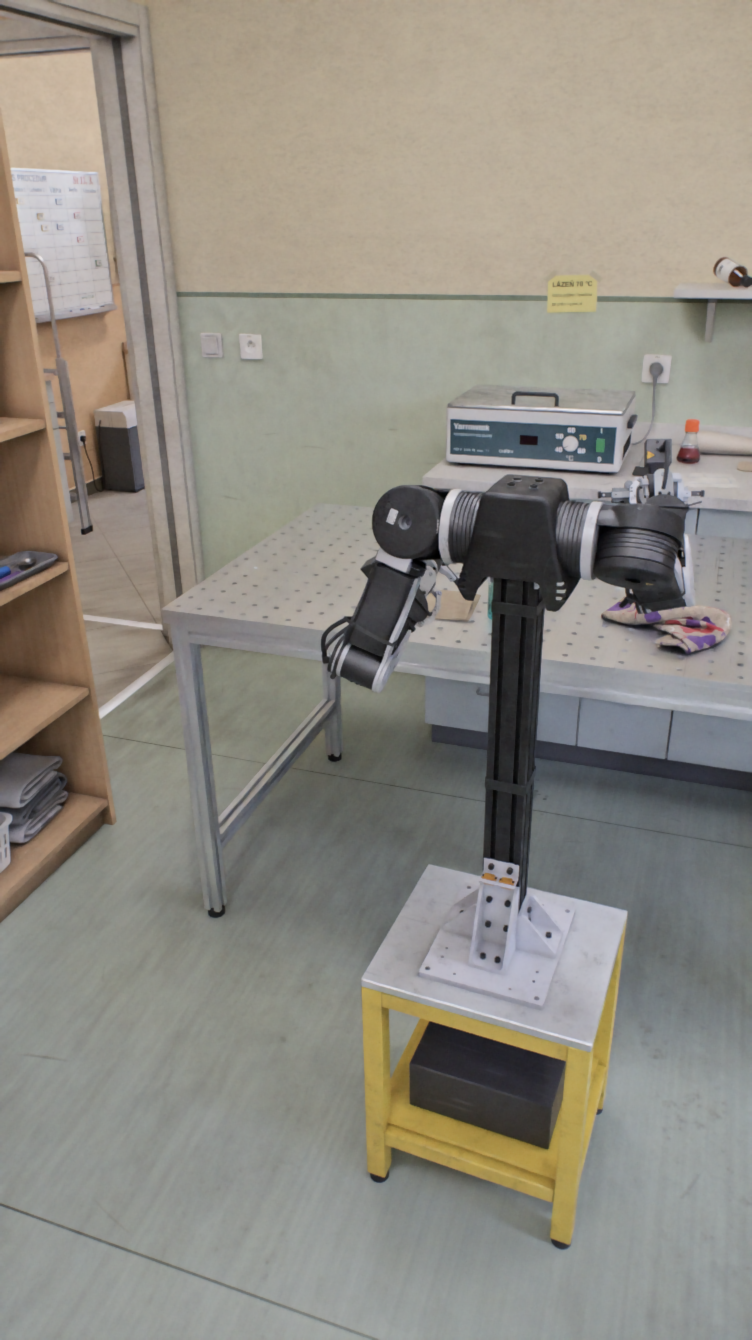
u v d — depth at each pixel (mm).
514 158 2799
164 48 2993
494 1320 1497
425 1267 1573
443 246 2964
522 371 3042
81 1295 1542
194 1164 1751
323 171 2989
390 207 2968
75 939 2300
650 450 1582
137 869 2541
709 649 1788
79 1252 1605
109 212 5778
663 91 2612
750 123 2577
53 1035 2031
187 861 2569
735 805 2767
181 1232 1634
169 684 3537
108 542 5081
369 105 2868
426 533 1293
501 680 1373
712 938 2267
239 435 3462
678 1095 1869
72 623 2463
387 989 1500
